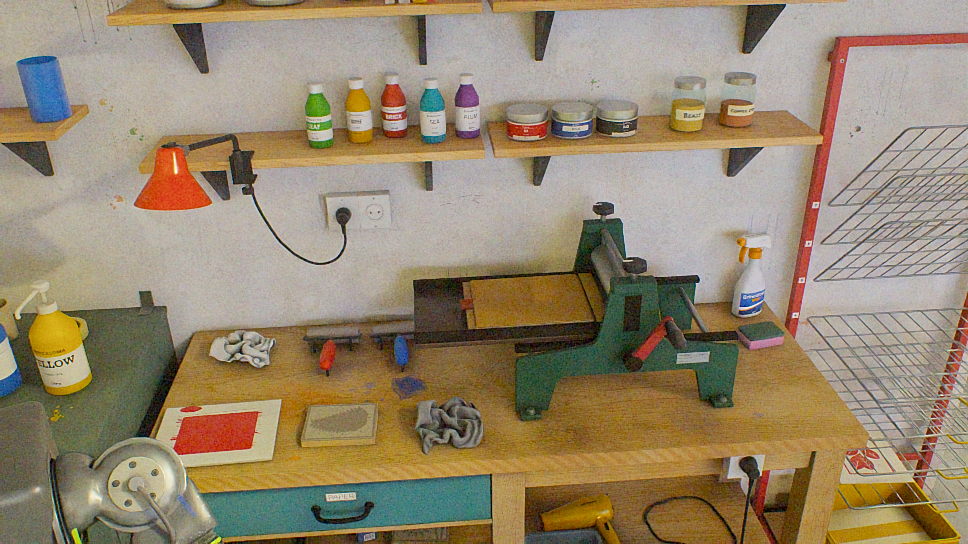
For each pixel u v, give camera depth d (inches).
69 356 67.16
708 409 70.22
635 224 81.72
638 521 88.53
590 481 69.17
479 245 81.42
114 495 33.04
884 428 96.67
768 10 68.31
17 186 74.92
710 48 74.16
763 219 82.60
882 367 84.31
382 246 80.63
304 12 62.37
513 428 68.43
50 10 68.23
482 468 65.29
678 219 81.84
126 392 70.14
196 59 68.55
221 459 64.97
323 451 66.24
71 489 32.55
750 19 72.10
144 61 70.75
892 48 75.48
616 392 72.65
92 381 70.04
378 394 73.03
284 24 70.27
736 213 82.05
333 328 79.73
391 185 77.79
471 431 67.03
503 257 82.25
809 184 81.21
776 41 74.34
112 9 68.59
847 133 79.02
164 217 77.45
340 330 79.54
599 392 72.70
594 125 74.02
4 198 75.34
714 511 89.63
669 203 80.96
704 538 86.17
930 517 91.40
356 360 77.94
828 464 69.66
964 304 87.91
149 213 77.15
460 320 71.12
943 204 83.45
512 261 82.54
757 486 97.18
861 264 85.97
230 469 64.50
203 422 69.19
